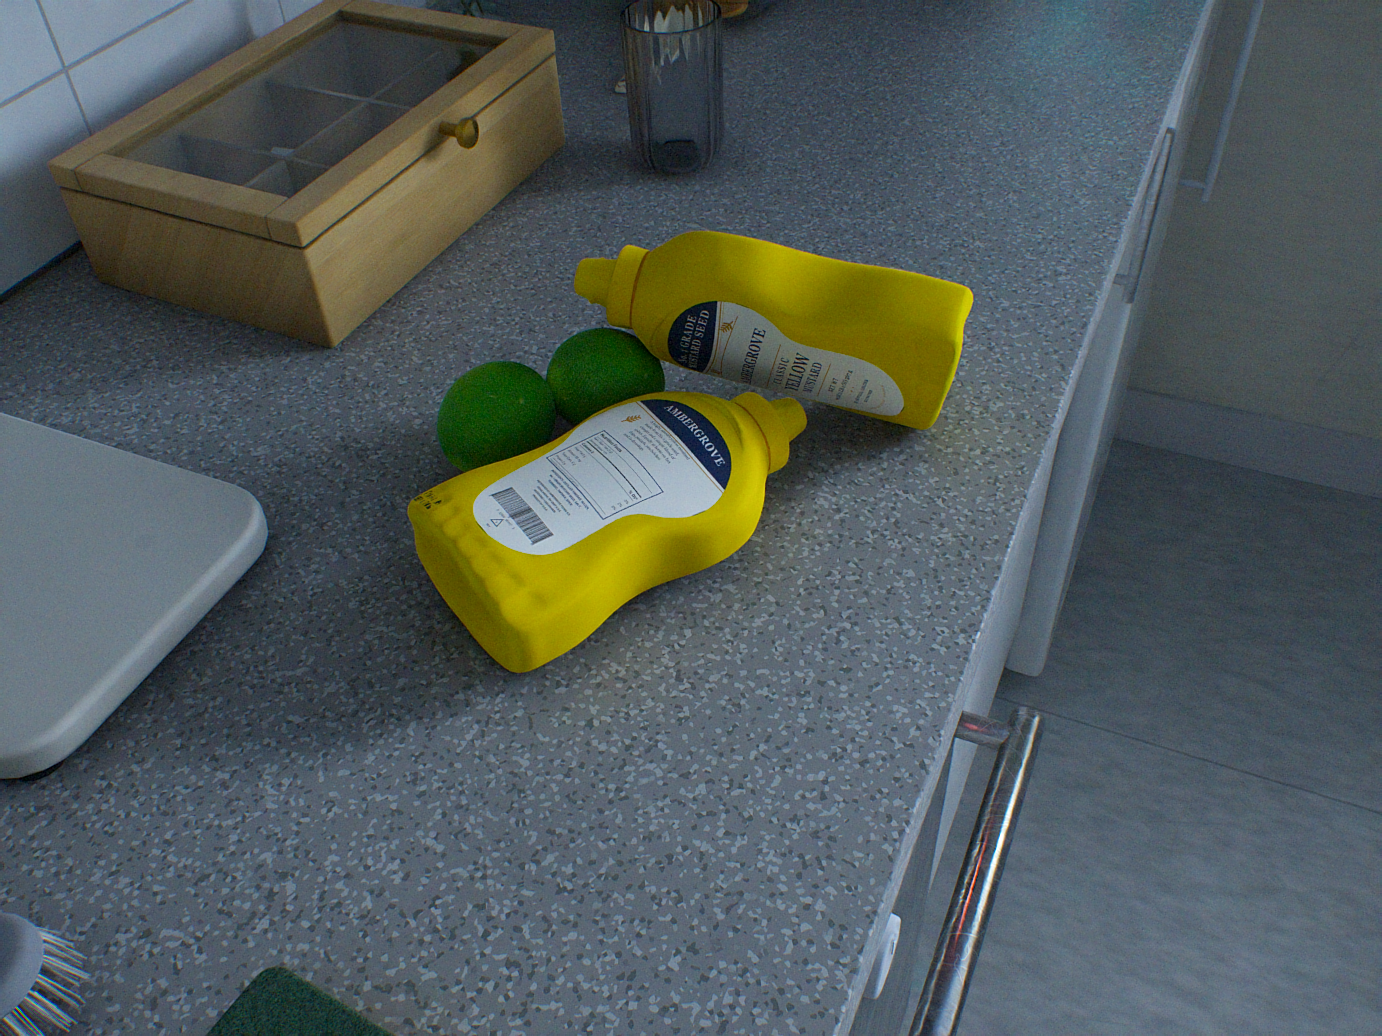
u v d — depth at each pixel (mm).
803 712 512
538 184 844
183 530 573
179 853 476
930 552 576
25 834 485
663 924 446
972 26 1003
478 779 495
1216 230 1730
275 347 718
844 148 863
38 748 490
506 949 442
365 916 454
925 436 636
